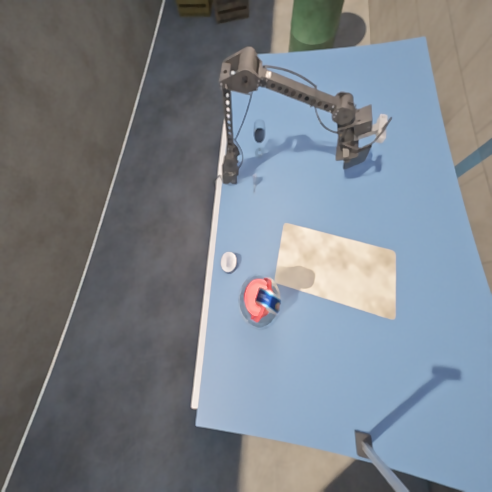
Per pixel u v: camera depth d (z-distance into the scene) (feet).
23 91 5.175
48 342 5.983
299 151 3.912
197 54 9.431
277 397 2.816
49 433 5.671
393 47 4.387
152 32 9.870
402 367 2.783
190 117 8.398
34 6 5.404
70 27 6.195
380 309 2.993
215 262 3.452
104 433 5.519
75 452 5.483
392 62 4.281
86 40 6.652
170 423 5.413
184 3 9.852
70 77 6.185
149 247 6.917
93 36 6.881
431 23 5.363
